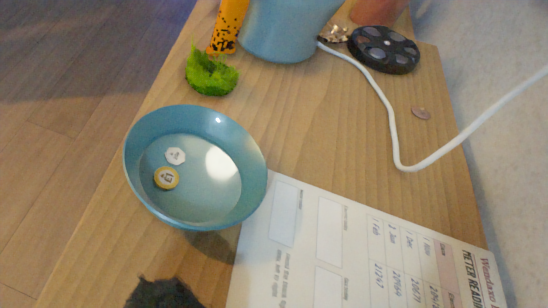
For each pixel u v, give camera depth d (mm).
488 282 345
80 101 1510
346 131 450
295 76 507
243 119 445
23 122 1412
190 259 330
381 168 419
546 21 426
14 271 1069
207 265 328
